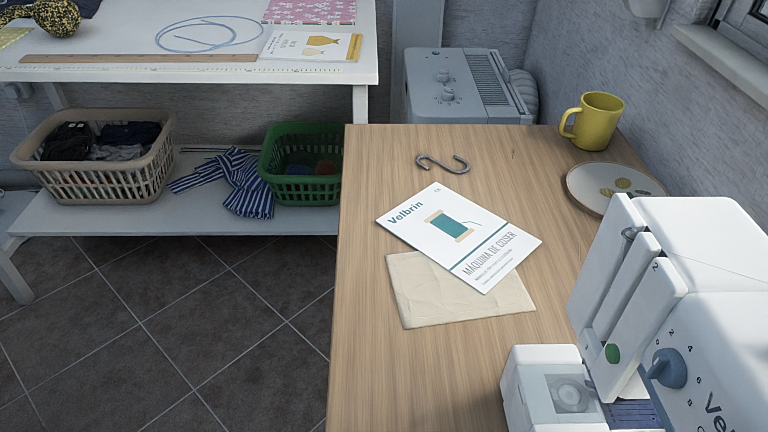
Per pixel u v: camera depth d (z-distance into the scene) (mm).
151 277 1627
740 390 248
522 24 1619
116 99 1755
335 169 1676
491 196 819
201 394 1316
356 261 698
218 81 1030
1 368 1361
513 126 996
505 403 521
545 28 1494
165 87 1730
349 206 790
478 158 904
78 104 1763
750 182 696
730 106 734
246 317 1512
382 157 899
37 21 1093
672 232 330
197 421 1260
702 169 796
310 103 1788
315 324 1498
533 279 679
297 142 1739
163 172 1614
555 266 699
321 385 1344
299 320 1508
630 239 340
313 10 1304
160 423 1253
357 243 726
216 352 1416
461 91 1196
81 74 1011
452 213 776
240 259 1699
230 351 1419
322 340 1455
